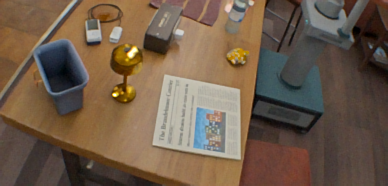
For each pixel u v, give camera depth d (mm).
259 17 1538
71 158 1412
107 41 1224
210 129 1065
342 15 1808
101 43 1211
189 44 1307
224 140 1050
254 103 2160
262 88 2125
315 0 1831
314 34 1681
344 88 2800
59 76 1068
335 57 3063
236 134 1074
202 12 1457
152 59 1214
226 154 1019
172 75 1186
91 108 1025
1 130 1836
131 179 1869
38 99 997
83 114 1004
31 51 2290
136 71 951
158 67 1195
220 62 1281
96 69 1128
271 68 2267
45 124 948
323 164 2225
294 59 2054
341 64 3017
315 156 2255
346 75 2928
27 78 1036
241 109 1156
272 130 2320
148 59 1210
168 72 1191
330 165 2231
